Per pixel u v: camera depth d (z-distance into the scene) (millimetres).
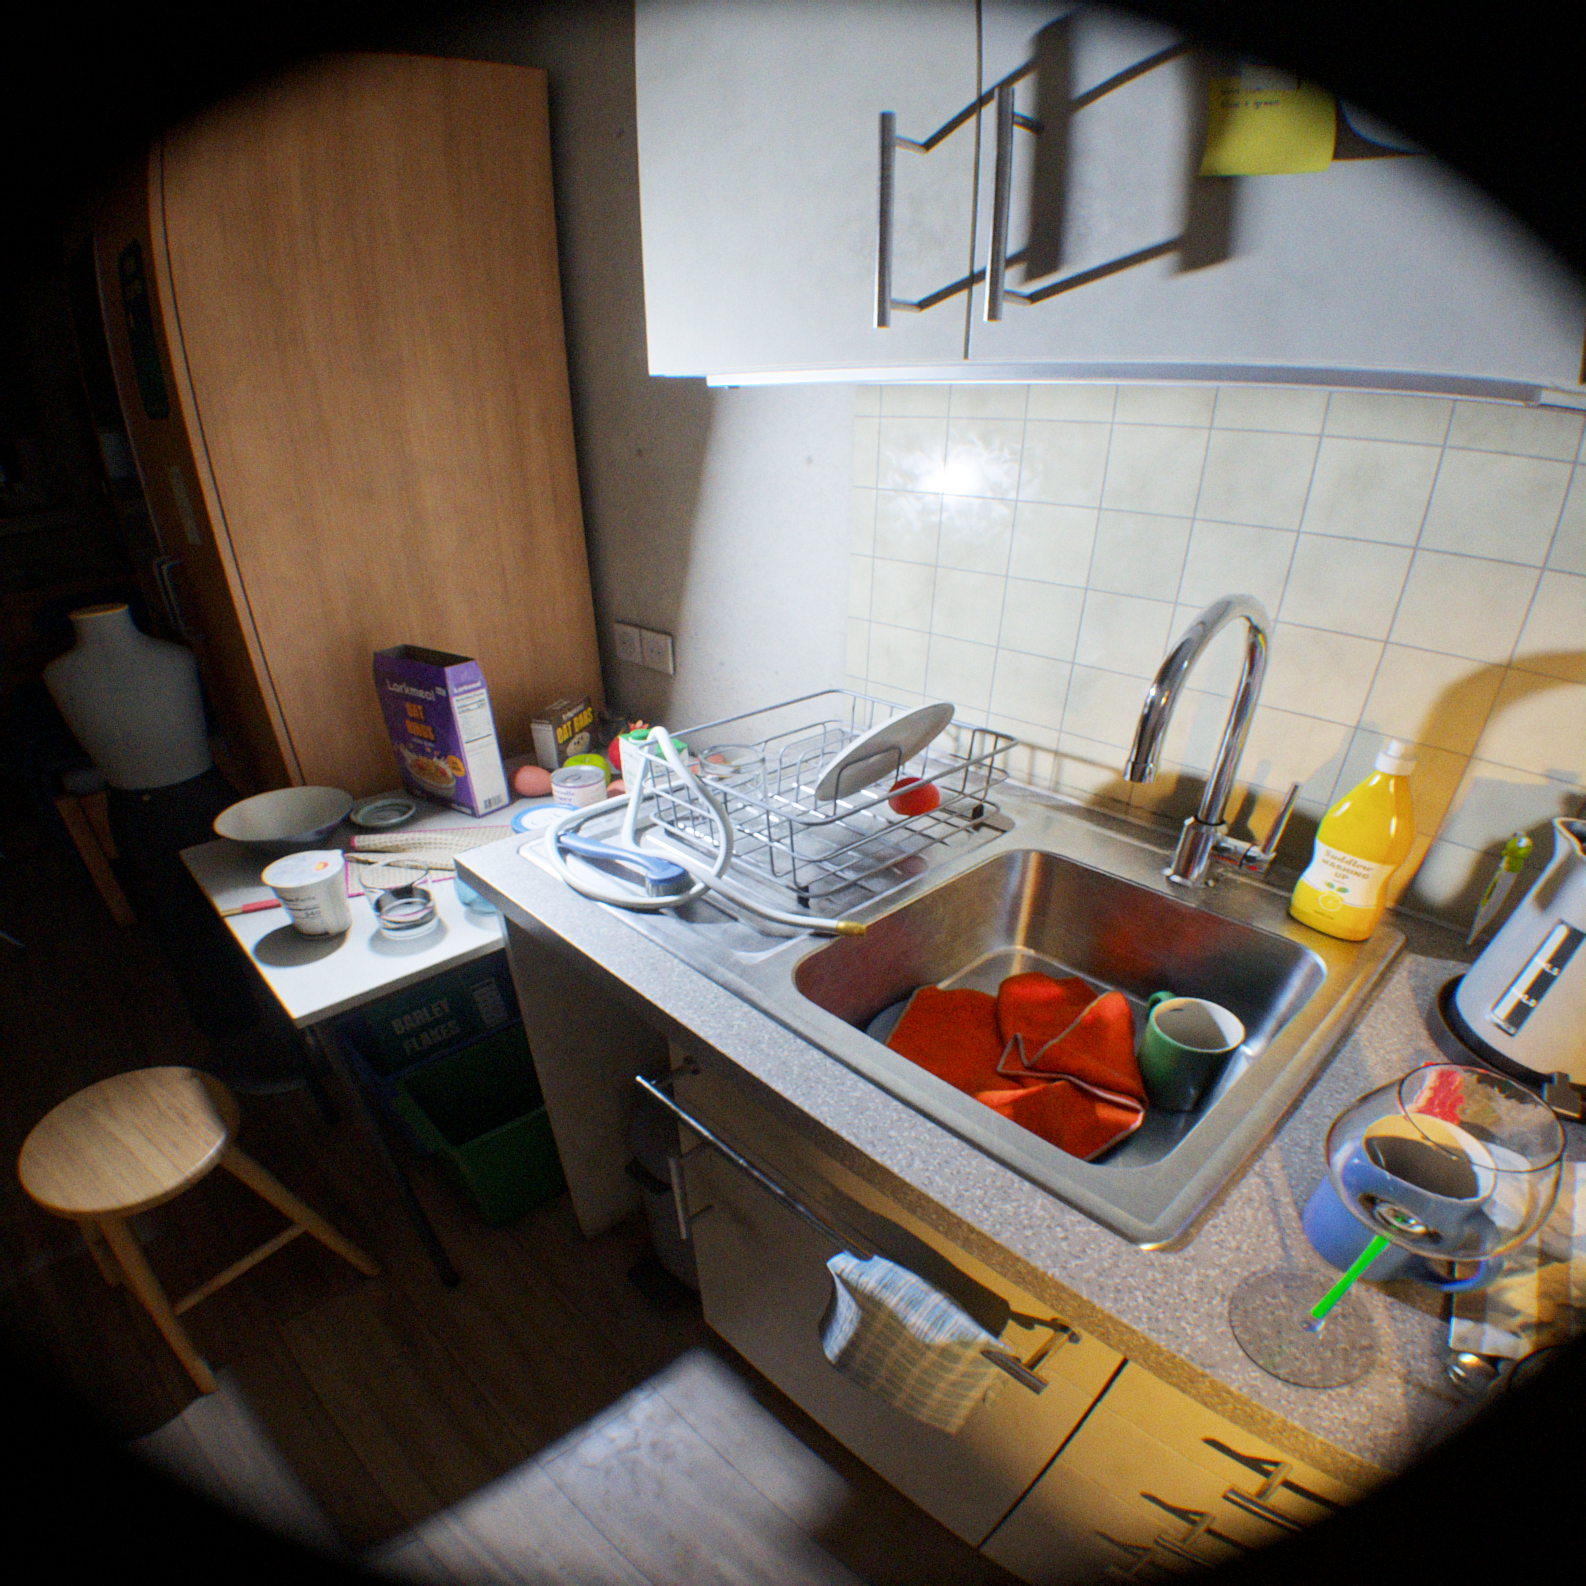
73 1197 953
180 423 1092
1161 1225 494
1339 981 713
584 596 1605
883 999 871
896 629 1143
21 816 2855
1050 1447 610
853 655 1217
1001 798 1058
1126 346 520
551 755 1474
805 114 596
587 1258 1347
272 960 1005
